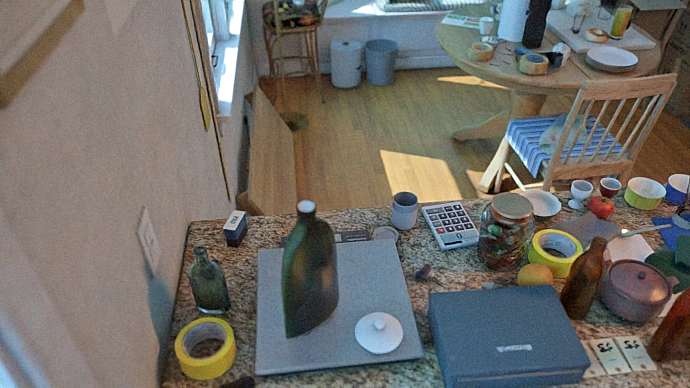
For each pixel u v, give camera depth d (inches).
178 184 47.74
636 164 118.50
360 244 45.84
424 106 139.98
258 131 103.36
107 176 30.37
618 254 46.91
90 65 29.13
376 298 41.06
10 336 18.73
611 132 129.25
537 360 35.42
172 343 39.72
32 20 22.14
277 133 114.82
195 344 39.55
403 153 122.42
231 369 37.94
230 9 105.78
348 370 37.83
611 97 77.30
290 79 152.97
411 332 38.52
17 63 20.21
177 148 48.45
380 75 147.33
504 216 41.58
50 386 21.12
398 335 37.66
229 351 37.25
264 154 100.53
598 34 95.71
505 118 114.77
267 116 113.57
